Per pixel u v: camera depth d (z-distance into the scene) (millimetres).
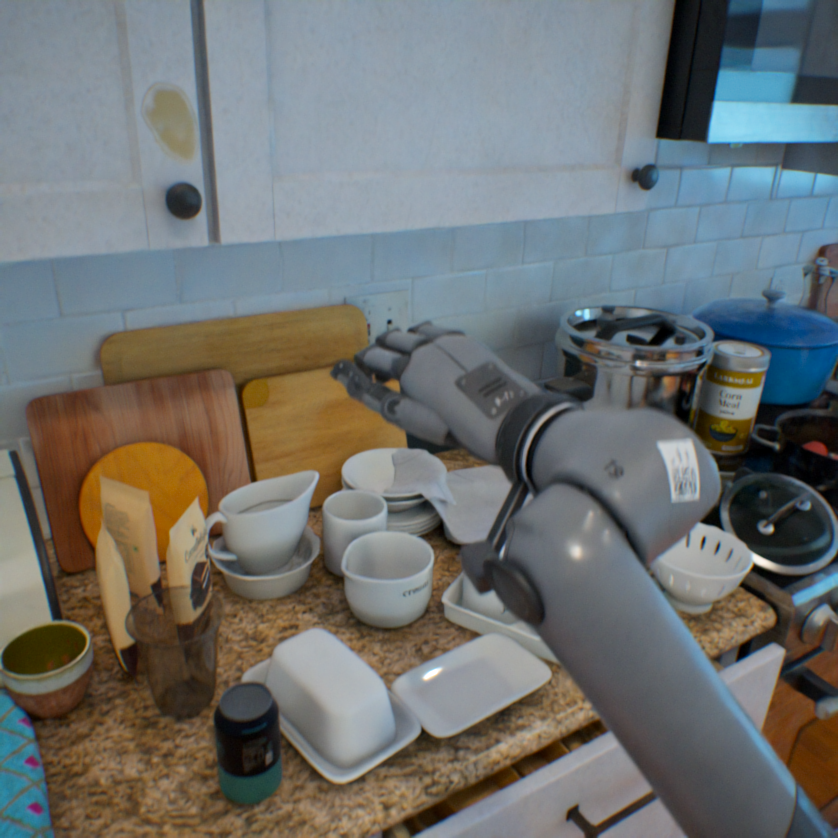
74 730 793
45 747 772
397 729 801
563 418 455
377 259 1232
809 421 1361
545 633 396
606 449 412
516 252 1379
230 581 996
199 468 1101
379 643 929
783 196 1725
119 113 684
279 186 779
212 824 700
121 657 834
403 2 783
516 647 905
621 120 990
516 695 837
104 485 917
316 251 1171
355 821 713
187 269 1079
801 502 1071
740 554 1007
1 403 1015
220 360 1119
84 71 658
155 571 932
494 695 849
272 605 988
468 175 892
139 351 1059
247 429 1140
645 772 398
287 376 1161
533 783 801
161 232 735
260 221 781
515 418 468
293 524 998
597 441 421
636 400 1234
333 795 733
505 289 1396
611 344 1210
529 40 877
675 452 406
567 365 1293
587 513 393
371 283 1245
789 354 1400
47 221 680
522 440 464
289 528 994
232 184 753
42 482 998
